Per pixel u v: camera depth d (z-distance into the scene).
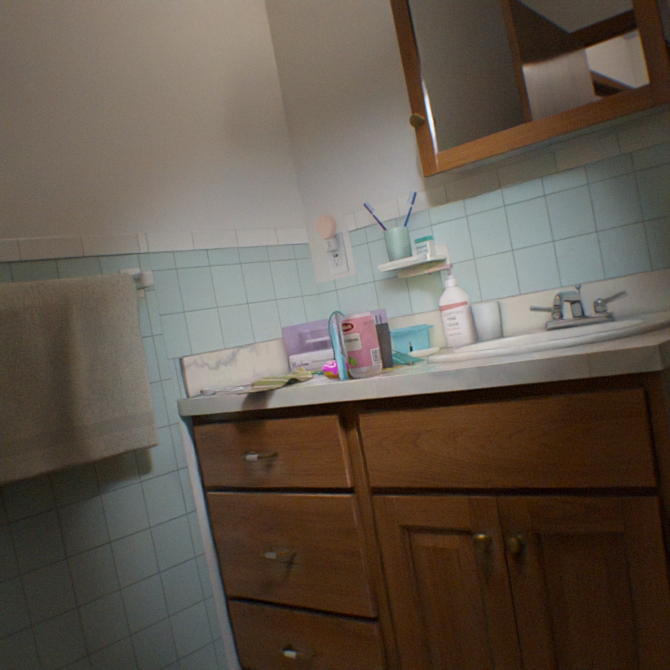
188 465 1.813
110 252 1.710
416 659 1.441
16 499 1.479
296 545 1.620
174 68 1.922
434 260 1.871
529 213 1.751
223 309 1.947
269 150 2.150
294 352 2.100
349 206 2.108
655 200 1.555
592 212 1.650
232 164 2.036
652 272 1.567
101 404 1.559
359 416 1.453
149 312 1.775
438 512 1.359
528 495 1.243
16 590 1.454
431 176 1.919
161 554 1.718
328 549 1.557
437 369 1.323
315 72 2.120
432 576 1.390
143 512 1.697
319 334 2.020
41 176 1.609
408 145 1.951
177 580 1.742
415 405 1.386
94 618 1.572
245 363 1.961
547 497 1.210
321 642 1.612
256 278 2.047
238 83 2.089
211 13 2.041
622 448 1.116
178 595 1.738
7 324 1.419
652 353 1.051
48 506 1.529
